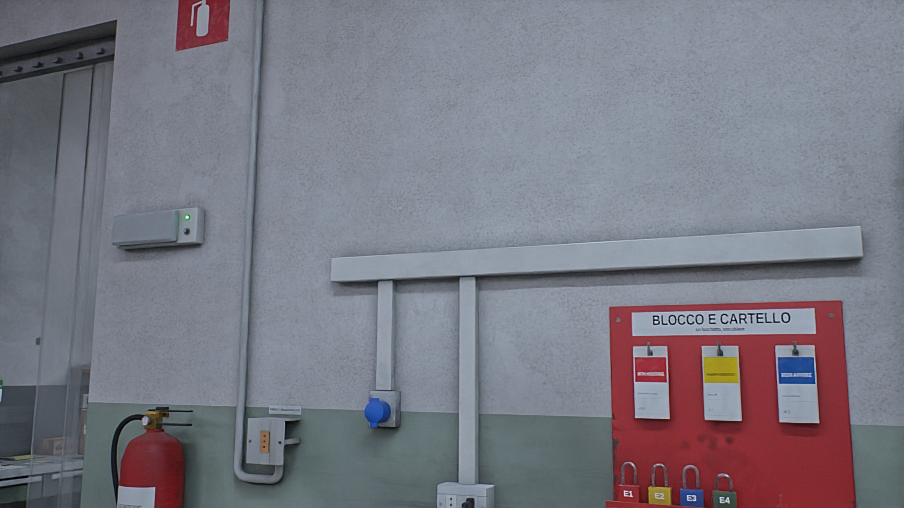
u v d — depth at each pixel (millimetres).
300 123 2107
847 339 1506
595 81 1787
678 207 1671
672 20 1735
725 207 1632
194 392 2122
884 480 1449
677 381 1616
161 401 2164
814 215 1561
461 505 1667
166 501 1968
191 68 2296
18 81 4563
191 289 2177
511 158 1844
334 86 2079
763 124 1625
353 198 2005
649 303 1667
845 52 1581
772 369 1547
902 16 1548
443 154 1918
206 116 2246
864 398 1481
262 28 2194
